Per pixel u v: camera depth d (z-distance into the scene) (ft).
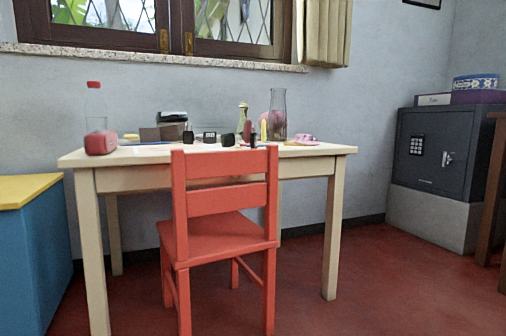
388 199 5.512
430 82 5.524
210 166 2.143
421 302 3.161
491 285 3.494
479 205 4.191
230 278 3.421
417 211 4.918
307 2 3.839
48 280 2.665
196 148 2.608
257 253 4.346
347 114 4.915
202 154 2.099
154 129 3.138
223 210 2.253
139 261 4.002
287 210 4.787
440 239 4.547
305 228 4.968
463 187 4.211
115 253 3.636
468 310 3.033
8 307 2.273
